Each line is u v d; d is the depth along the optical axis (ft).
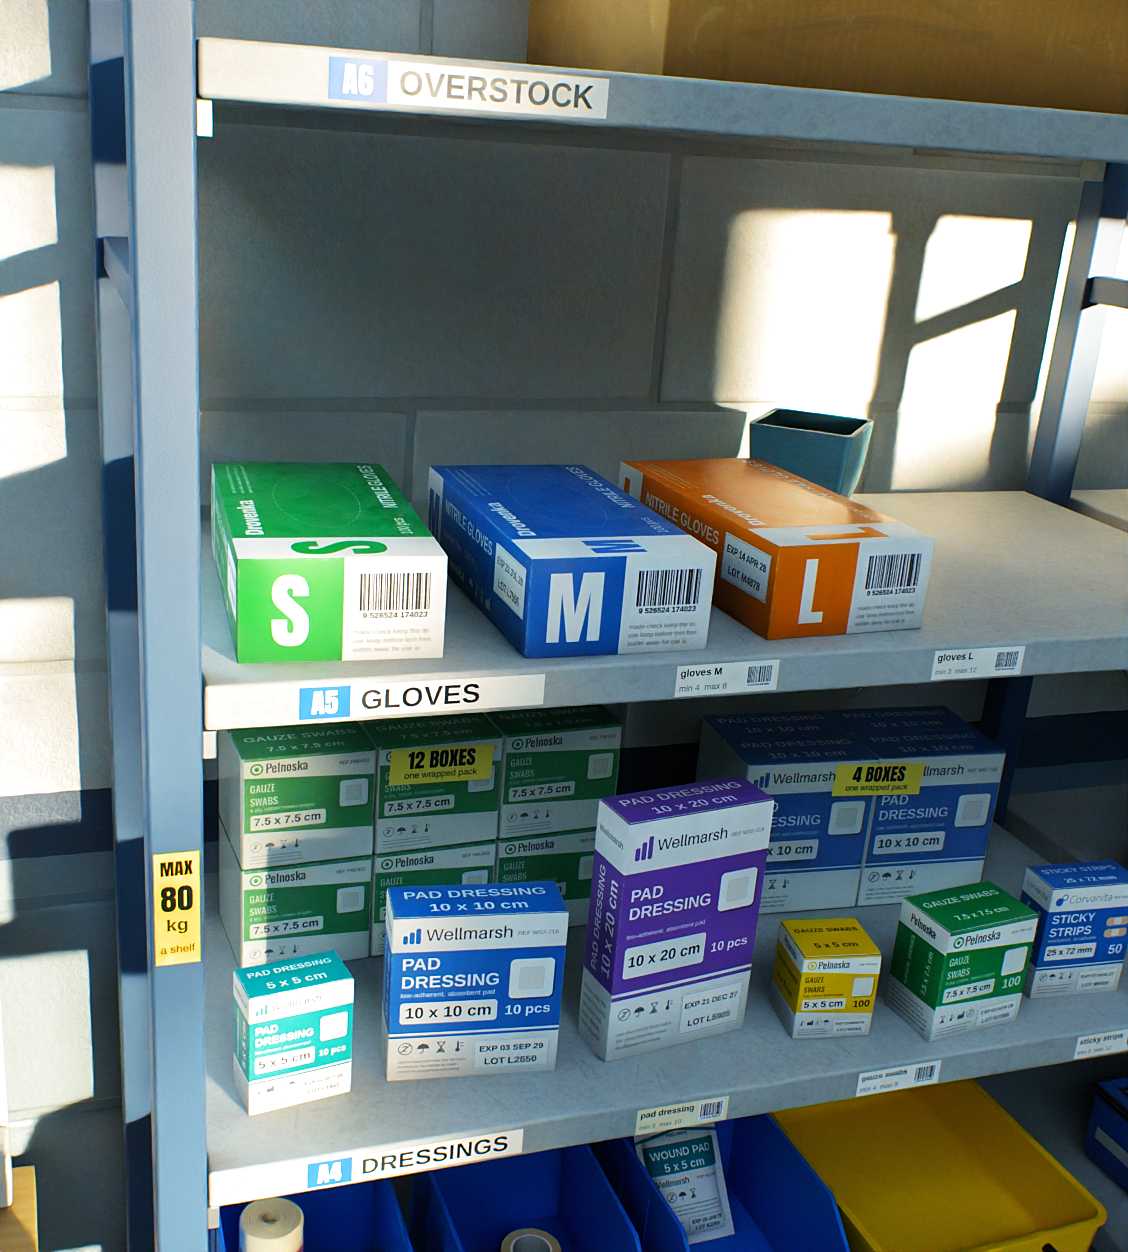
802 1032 3.665
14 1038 4.372
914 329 4.503
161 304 2.416
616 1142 4.391
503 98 2.481
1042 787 5.348
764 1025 3.718
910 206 4.353
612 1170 4.434
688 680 3.013
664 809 3.378
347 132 3.774
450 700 2.854
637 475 3.657
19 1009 4.344
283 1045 3.225
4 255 3.613
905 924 3.735
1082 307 4.428
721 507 3.347
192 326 2.445
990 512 4.396
